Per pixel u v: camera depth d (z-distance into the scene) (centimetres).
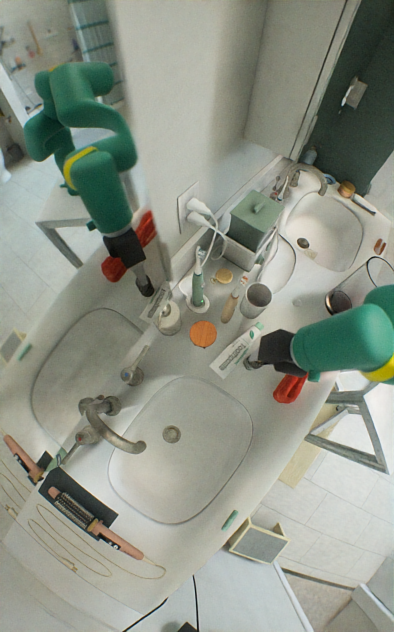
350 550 110.5
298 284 64.2
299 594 100.2
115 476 55.5
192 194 41.2
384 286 25.1
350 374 146.5
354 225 80.0
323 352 26.0
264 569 94.5
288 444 53.0
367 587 94.3
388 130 45.9
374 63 29.2
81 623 25.3
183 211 43.0
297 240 88.3
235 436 65.4
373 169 63.2
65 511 41.9
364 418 63.3
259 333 56.9
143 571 42.0
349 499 123.0
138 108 18.1
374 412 59.7
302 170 78.3
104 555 42.7
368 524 116.2
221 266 64.6
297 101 26.6
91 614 28.7
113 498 47.8
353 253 75.5
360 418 138.6
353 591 96.6
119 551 43.5
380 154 55.9
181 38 12.7
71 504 43.6
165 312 47.4
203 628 39.7
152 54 12.9
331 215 86.0
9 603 19.5
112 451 52.3
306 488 126.0
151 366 56.9
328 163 74.8
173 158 29.8
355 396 65.1
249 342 56.7
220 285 63.1
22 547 35.7
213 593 60.8
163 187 33.2
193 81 19.7
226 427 68.7
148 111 19.4
